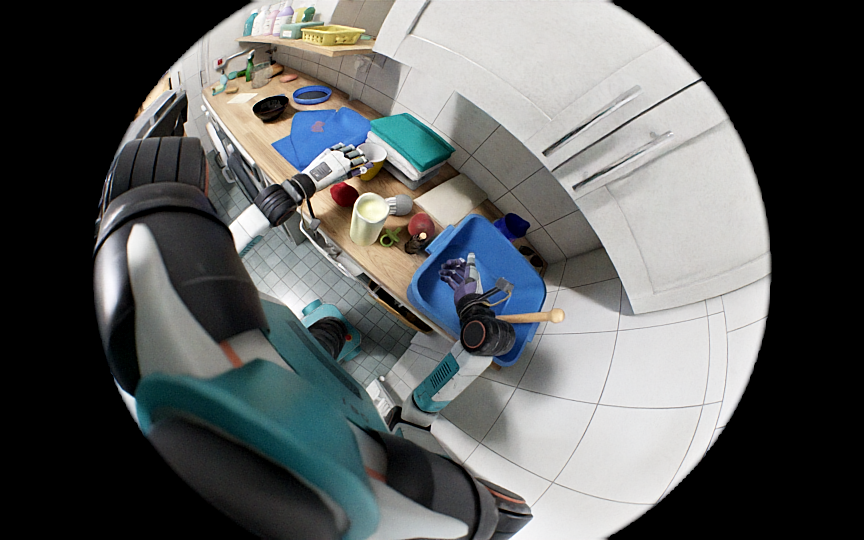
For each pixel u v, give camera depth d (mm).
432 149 510
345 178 390
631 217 211
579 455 187
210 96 293
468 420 489
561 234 685
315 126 519
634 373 236
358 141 529
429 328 1171
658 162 124
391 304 1314
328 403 68
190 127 504
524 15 66
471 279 401
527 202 679
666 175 126
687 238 144
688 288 171
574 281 617
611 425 192
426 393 340
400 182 617
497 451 329
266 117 416
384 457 77
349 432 62
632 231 223
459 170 742
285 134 481
